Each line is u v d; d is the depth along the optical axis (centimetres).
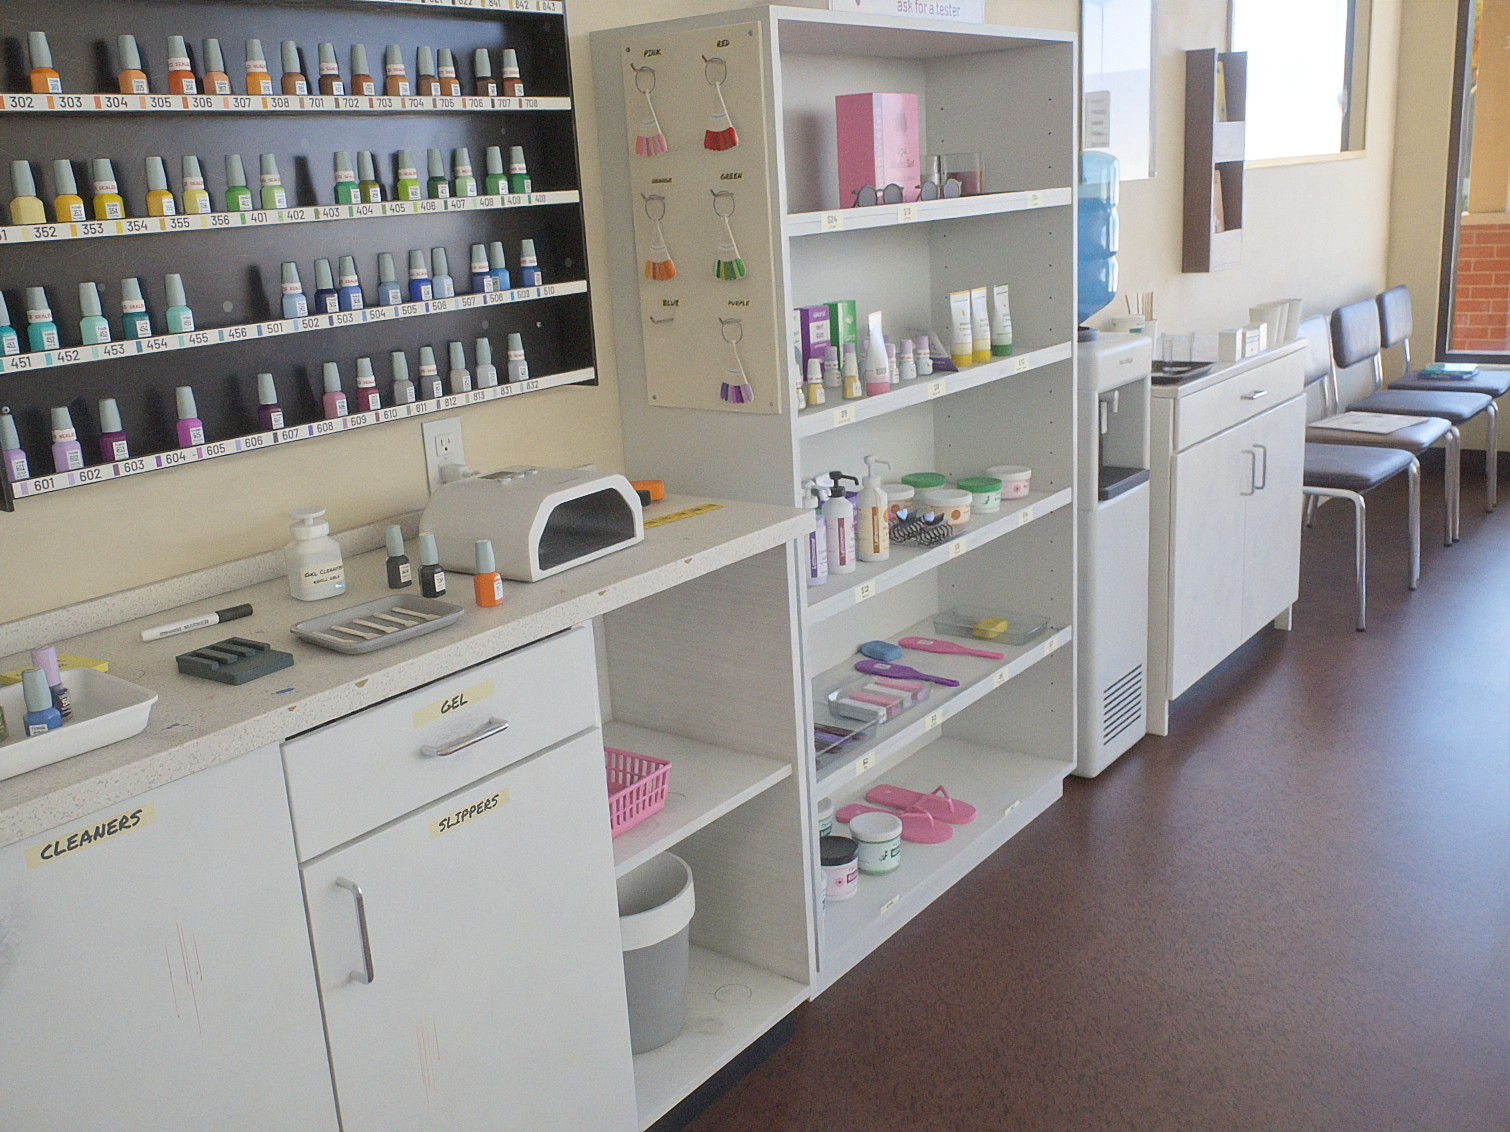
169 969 135.8
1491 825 294.4
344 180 184.2
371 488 200.1
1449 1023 229.8
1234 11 428.4
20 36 155.5
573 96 211.7
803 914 227.0
